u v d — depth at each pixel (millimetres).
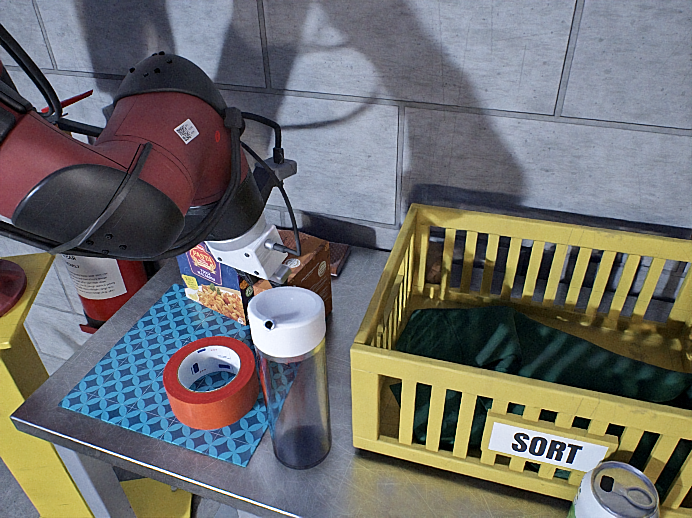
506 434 524
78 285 1074
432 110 802
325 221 988
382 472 599
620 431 588
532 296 842
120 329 802
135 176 366
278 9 794
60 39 957
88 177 345
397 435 624
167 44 890
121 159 368
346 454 619
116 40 919
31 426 664
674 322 724
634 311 734
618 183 769
